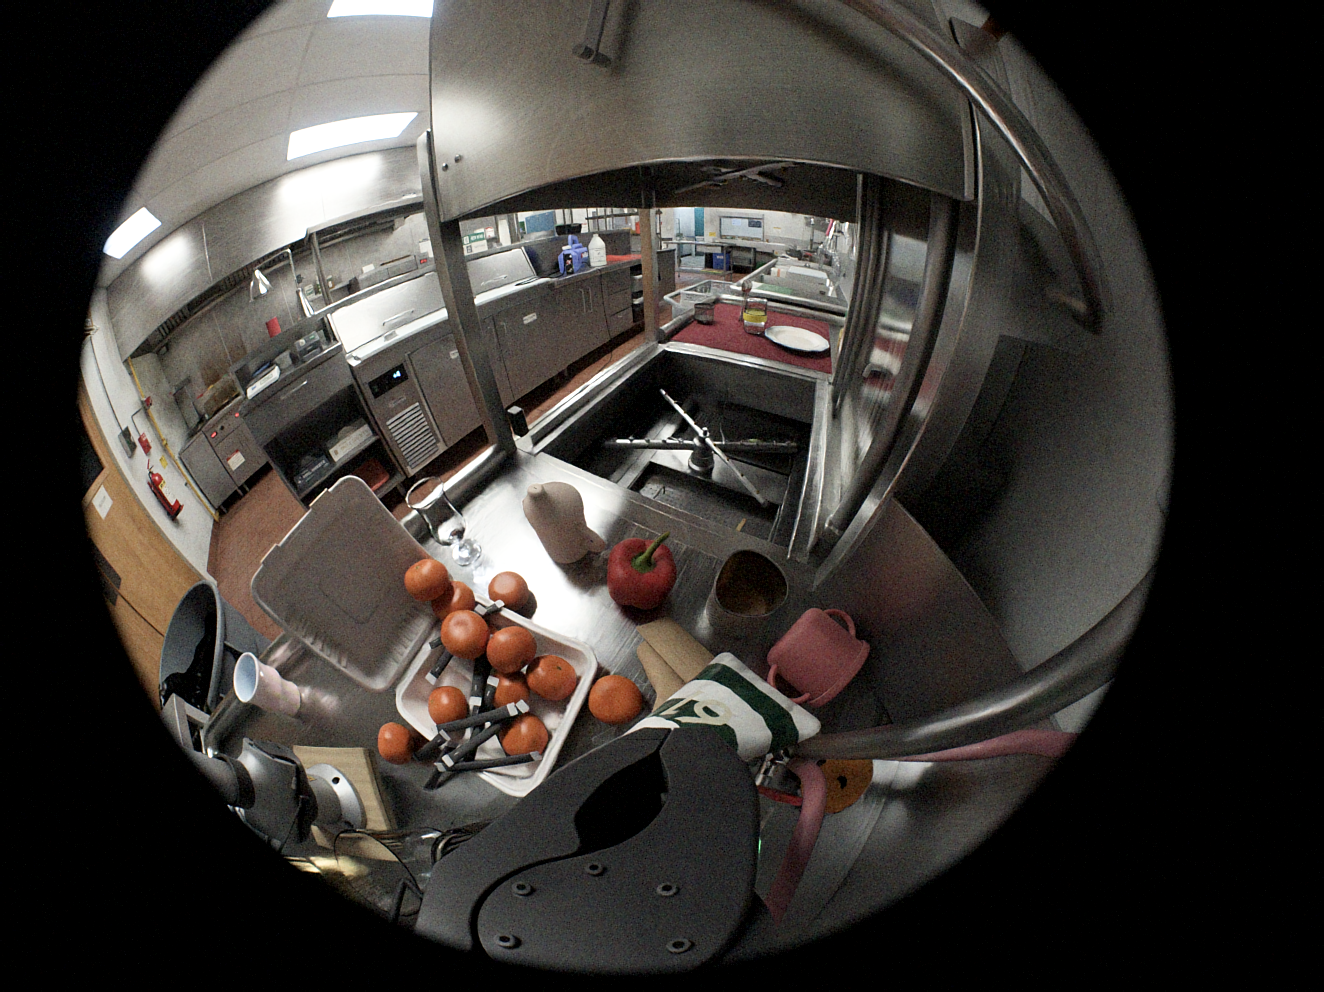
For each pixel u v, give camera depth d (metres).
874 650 0.203
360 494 0.248
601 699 0.215
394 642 0.235
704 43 0.098
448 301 0.400
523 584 0.331
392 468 1.630
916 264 0.230
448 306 0.407
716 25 0.083
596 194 0.583
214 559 0.831
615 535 0.421
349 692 0.191
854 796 0.084
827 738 0.097
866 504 0.247
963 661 0.096
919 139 0.073
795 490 0.652
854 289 0.577
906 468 0.185
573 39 0.122
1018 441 0.172
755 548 0.382
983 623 0.091
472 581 0.361
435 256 0.361
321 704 0.158
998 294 0.086
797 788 0.119
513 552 0.402
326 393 1.056
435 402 1.597
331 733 0.131
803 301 1.394
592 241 2.532
